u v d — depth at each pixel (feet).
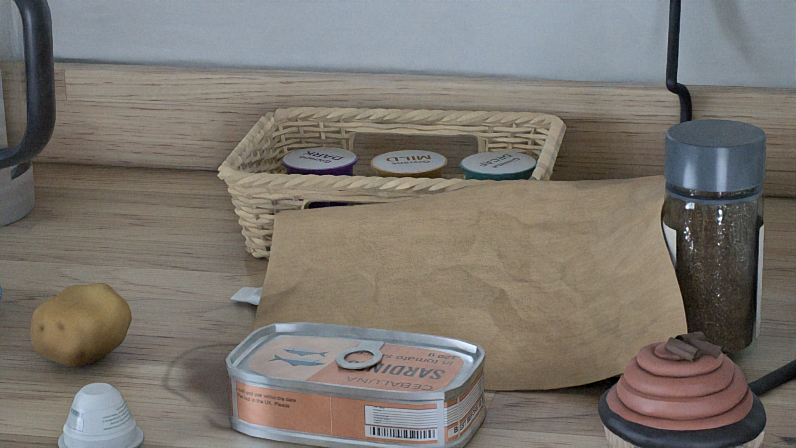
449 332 2.995
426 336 2.823
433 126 3.663
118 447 2.702
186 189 3.784
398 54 3.830
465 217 3.145
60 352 2.938
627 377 2.506
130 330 3.123
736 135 2.863
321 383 2.674
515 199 3.160
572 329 2.958
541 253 3.081
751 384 2.818
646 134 3.661
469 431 2.709
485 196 3.174
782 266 3.315
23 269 3.395
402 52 3.826
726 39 3.677
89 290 2.985
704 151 2.819
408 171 3.517
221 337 3.086
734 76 3.696
